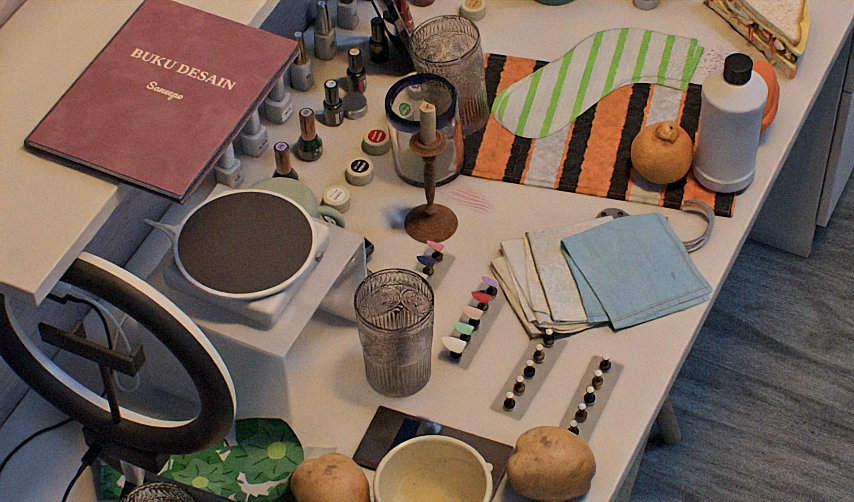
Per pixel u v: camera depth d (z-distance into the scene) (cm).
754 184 218.7
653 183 218.2
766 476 282.6
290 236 189.1
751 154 213.1
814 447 285.9
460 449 185.4
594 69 229.6
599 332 205.0
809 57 232.0
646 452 285.4
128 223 209.3
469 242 213.2
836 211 316.1
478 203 216.9
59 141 161.6
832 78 278.9
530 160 220.7
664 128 212.7
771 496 280.3
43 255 155.2
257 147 220.3
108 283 157.0
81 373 201.7
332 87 220.3
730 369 295.2
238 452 194.9
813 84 229.0
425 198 217.4
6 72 168.8
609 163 220.3
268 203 192.0
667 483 281.8
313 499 184.4
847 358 296.5
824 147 289.7
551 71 229.4
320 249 190.8
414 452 186.6
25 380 175.0
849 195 318.4
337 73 230.5
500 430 196.8
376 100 227.5
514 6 238.0
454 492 189.4
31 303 154.0
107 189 159.8
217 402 162.7
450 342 201.0
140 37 169.8
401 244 213.0
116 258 209.5
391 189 218.3
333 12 237.4
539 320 203.7
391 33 229.4
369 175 218.0
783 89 228.5
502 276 208.8
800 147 292.0
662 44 232.9
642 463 284.1
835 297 304.4
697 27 235.5
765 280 306.7
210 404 162.9
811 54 232.3
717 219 215.3
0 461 194.5
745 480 282.1
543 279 207.3
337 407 198.7
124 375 201.5
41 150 162.3
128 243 210.9
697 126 224.1
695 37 234.3
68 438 196.3
